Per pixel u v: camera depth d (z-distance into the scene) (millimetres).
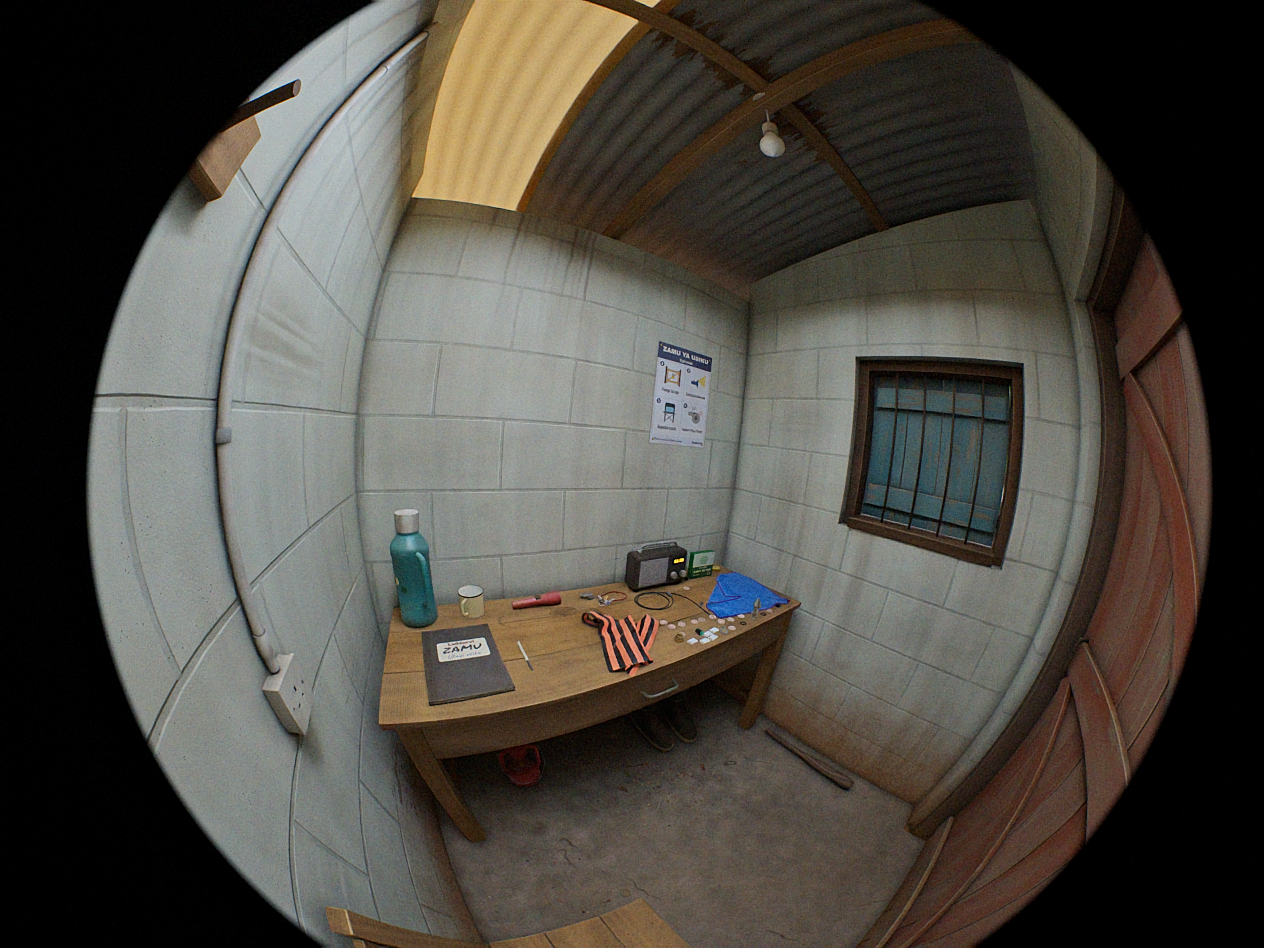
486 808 701
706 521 1553
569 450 1104
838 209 831
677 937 183
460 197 763
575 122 537
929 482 936
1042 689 306
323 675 321
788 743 1145
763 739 1218
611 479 1220
